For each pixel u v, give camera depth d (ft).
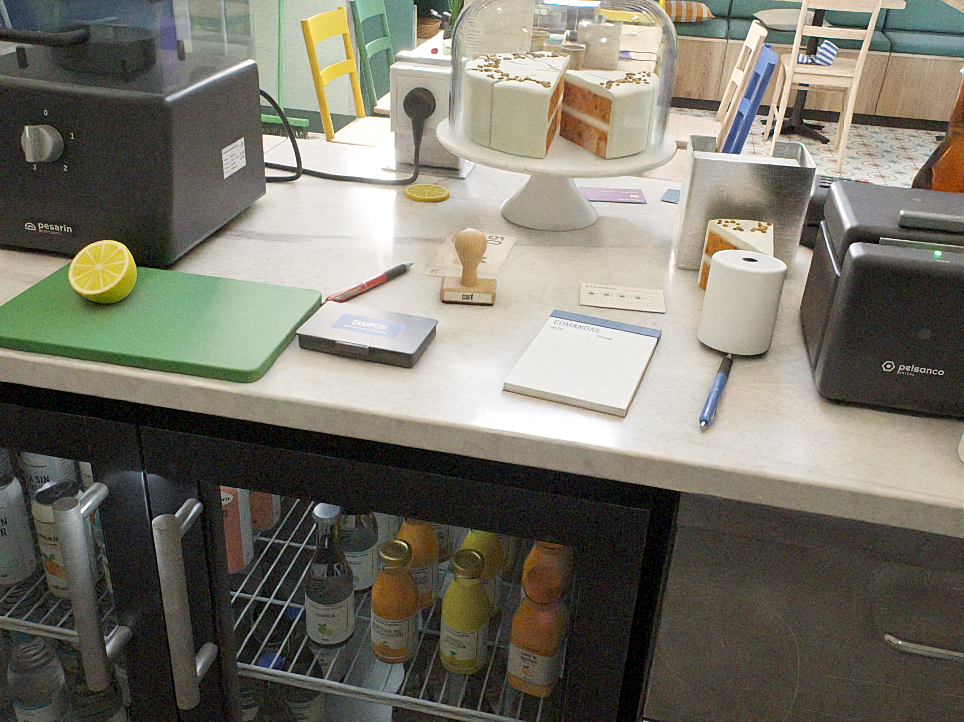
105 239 3.111
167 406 2.573
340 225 3.611
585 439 2.375
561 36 9.478
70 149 3.028
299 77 15.416
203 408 2.550
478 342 2.813
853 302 2.439
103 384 2.582
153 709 3.357
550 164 3.334
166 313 2.784
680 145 10.844
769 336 2.804
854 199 2.723
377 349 2.637
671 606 2.634
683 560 2.552
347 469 2.681
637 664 3.377
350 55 10.638
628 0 19.065
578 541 2.630
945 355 2.454
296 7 14.902
